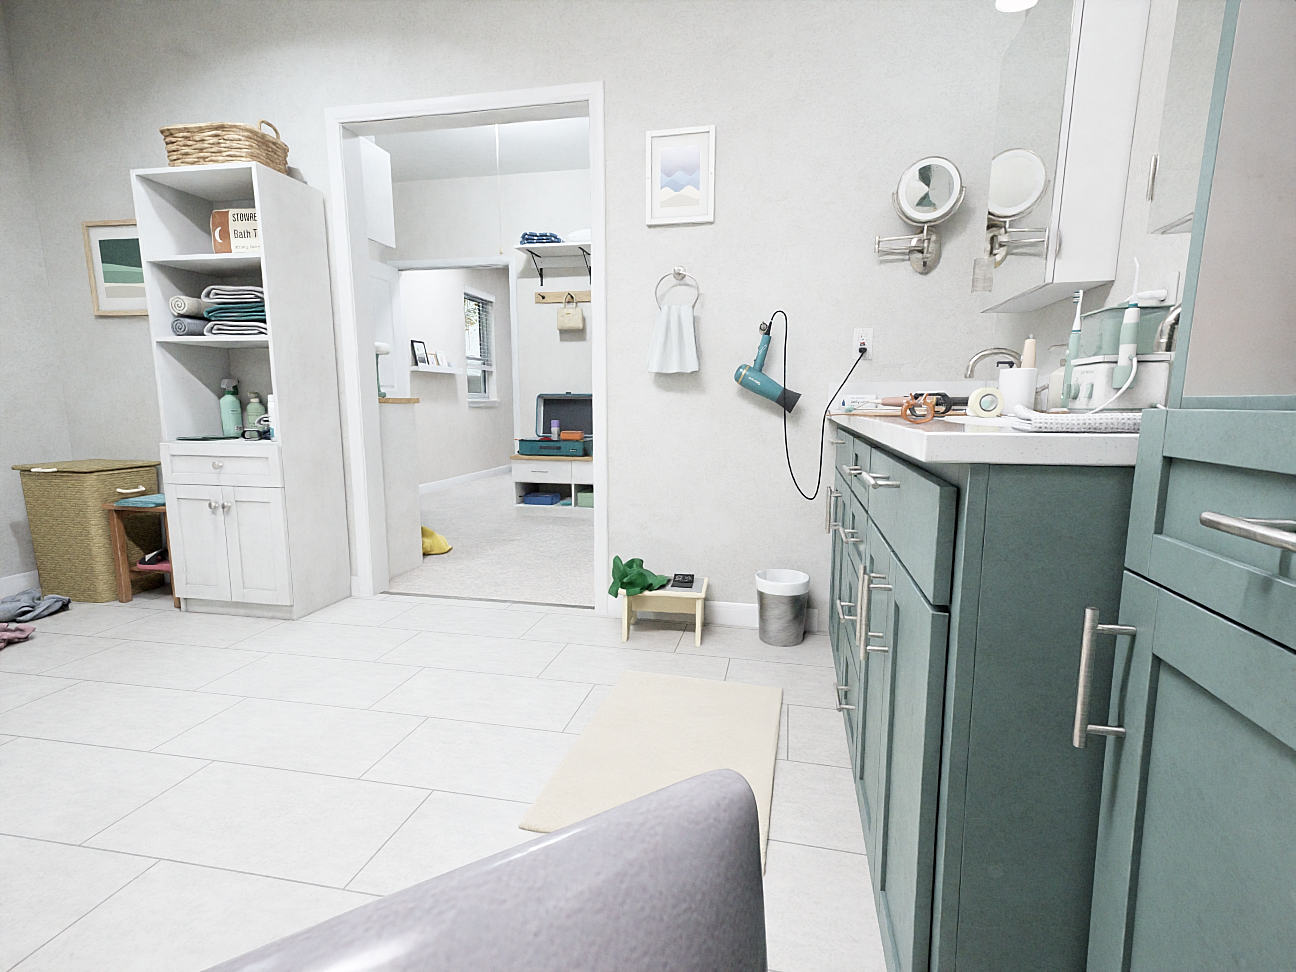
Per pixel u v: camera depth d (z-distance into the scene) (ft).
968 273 7.307
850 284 7.592
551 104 8.066
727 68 7.564
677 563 8.542
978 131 7.099
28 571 10.003
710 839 0.941
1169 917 1.730
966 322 7.380
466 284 22.563
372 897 3.859
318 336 8.843
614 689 6.485
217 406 9.363
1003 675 2.103
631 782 4.945
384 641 7.866
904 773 2.731
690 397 8.193
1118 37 4.465
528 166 16.431
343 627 8.353
